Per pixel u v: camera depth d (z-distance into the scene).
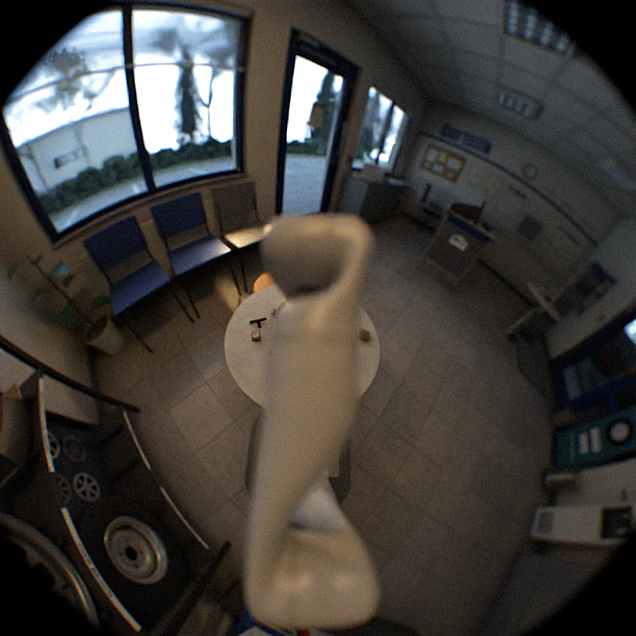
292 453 0.088
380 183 2.335
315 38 0.565
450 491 0.789
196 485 0.678
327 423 0.095
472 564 0.399
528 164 1.516
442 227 1.815
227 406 1.003
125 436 0.585
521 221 2.204
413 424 1.091
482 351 1.618
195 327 1.291
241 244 1.255
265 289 0.939
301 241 0.135
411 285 2.075
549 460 0.819
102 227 0.714
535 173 1.503
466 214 1.589
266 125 1.096
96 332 0.830
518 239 2.425
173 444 0.781
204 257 1.114
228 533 0.552
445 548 0.528
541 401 1.281
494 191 2.298
